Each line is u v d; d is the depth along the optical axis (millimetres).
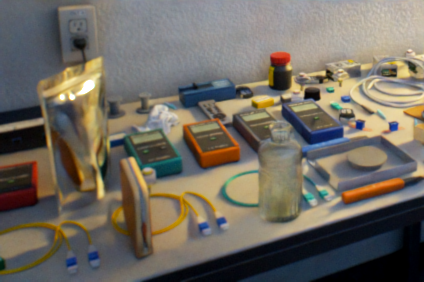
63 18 1285
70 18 1292
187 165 1146
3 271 840
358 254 1881
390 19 1756
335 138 1251
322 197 1042
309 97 1460
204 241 920
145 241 868
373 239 1899
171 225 953
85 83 1011
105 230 942
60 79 961
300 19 1612
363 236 1072
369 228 1075
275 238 934
